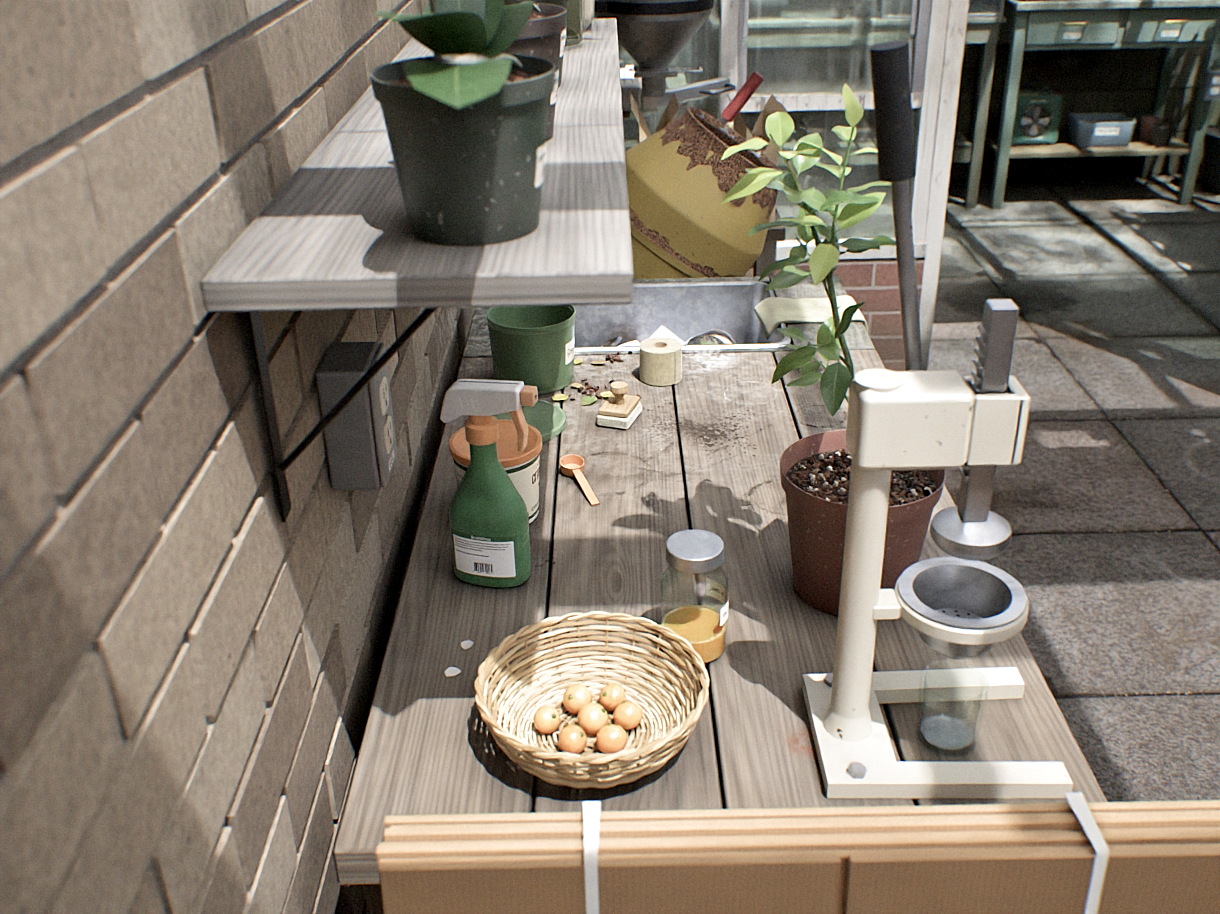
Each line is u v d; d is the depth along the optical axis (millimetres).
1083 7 4895
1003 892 805
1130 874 798
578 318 2080
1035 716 1063
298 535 985
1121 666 2472
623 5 2513
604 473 1473
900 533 1142
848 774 981
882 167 848
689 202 2203
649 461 1498
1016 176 5752
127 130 656
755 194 2239
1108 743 2270
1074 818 823
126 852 633
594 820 824
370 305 753
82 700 582
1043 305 4273
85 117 604
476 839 825
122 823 629
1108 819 822
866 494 912
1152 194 5468
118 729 623
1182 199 5297
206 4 785
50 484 556
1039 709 1072
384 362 866
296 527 995
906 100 823
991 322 854
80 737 579
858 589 952
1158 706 2360
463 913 810
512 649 1079
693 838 821
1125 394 3613
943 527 935
